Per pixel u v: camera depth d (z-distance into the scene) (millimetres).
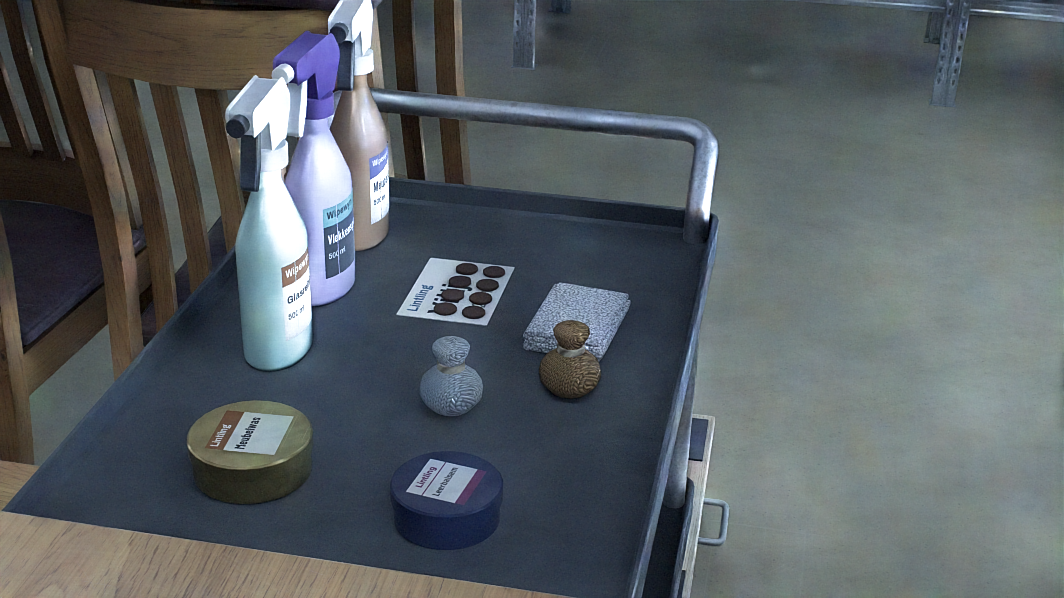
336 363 1284
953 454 2617
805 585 2289
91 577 867
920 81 4338
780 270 3238
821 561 2342
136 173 1809
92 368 2813
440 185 1567
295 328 1263
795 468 2569
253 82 1195
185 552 890
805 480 2537
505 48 4523
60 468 1117
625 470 1150
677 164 3750
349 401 1230
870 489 2518
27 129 3865
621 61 4439
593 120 1554
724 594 2266
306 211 1325
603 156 3786
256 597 854
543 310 1335
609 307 1343
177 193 1807
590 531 1081
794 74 4369
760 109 4107
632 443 1184
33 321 2025
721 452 2607
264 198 1214
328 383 1255
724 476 2543
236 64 1630
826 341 2965
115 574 870
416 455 1162
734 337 2971
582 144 3854
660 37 4649
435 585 867
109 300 1935
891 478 2548
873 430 2680
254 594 857
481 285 1410
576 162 3748
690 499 1635
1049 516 2461
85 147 1803
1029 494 2515
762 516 2444
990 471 2573
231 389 1243
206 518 1085
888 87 4287
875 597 2267
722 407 2738
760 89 4250
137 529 1072
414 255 1472
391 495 1066
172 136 1747
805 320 3040
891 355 2921
